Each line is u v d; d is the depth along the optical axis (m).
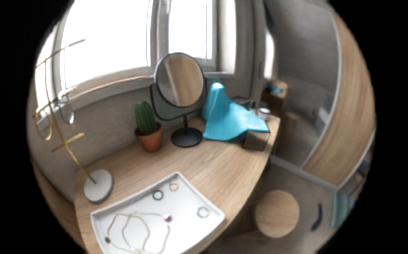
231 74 0.591
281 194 0.373
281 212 0.282
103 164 0.220
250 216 0.572
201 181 0.218
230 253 0.298
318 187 0.538
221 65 0.706
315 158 0.643
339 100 0.338
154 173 0.230
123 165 0.236
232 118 0.359
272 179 0.870
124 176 0.205
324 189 0.459
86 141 0.190
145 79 0.266
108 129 0.246
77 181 0.125
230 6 0.417
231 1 0.385
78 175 0.144
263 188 0.799
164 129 0.417
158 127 0.320
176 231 0.110
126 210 0.125
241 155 0.290
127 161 0.252
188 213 0.146
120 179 0.193
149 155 0.285
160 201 0.162
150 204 0.152
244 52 0.684
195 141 0.340
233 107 0.384
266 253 0.204
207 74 0.445
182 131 0.387
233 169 0.247
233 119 0.353
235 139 0.362
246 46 0.679
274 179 0.864
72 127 0.144
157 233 0.100
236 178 0.221
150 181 0.207
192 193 0.185
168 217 0.131
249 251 0.278
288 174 0.872
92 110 0.192
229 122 0.370
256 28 0.664
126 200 0.137
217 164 0.264
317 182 0.591
